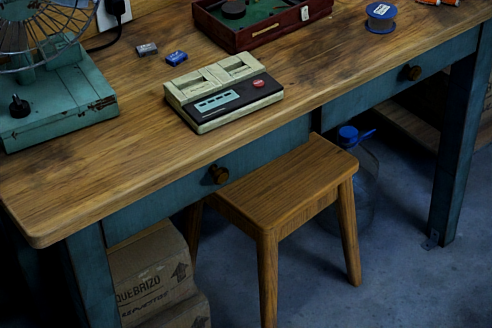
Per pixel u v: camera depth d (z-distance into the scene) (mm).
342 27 1527
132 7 1564
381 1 1592
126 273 1643
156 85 1415
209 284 2067
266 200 1694
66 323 1994
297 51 1473
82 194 1212
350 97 1510
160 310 1746
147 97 1389
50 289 2079
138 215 1323
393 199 2268
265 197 1701
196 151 1275
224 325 1967
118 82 1427
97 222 1270
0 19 1141
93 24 1529
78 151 1289
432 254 2107
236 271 2096
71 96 1319
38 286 1897
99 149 1290
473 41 1670
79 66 1383
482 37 1680
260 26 1457
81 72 1369
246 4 1540
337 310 1985
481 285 2022
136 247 1692
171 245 1696
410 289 2023
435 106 2265
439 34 1500
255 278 2075
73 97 1316
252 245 2162
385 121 2374
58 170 1256
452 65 1780
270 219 1651
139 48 1485
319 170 1757
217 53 1481
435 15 1544
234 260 2125
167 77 1431
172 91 1335
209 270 2103
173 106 1352
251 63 1385
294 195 1701
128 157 1272
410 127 2317
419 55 1576
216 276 2086
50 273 2056
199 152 1272
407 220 2204
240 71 1368
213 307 2010
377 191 2296
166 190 1333
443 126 1898
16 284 2003
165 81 1422
